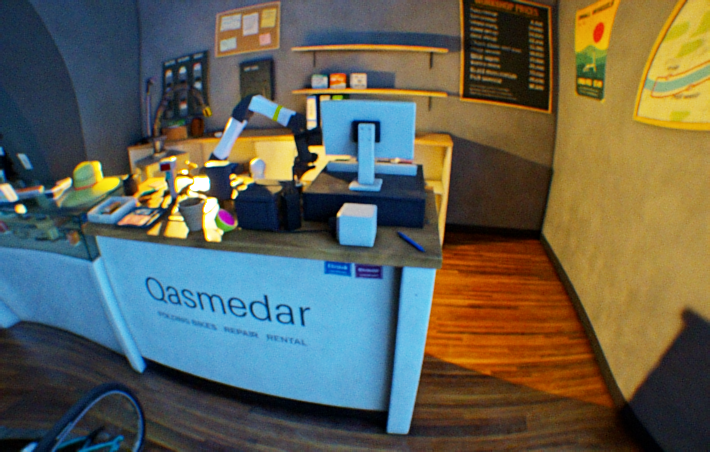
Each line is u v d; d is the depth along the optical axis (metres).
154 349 1.595
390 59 2.704
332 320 1.281
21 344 1.696
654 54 1.241
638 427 1.211
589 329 1.912
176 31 2.731
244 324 1.364
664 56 1.201
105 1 2.305
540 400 1.534
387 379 1.386
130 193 1.509
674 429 1.079
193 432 1.359
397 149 1.204
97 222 1.240
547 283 2.507
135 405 1.195
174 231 1.163
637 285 1.403
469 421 1.489
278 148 2.823
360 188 1.194
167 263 1.294
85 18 2.169
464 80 2.673
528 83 2.573
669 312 1.133
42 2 1.947
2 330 1.810
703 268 1.007
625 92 1.474
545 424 1.380
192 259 1.260
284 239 1.115
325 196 1.181
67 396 1.388
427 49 2.413
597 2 1.656
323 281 1.209
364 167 1.189
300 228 1.184
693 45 1.103
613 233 1.740
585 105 2.051
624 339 1.447
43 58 1.937
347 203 1.181
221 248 1.115
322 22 2.621
